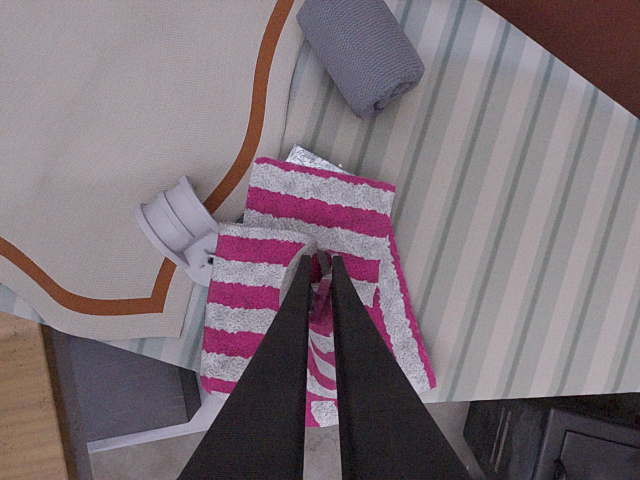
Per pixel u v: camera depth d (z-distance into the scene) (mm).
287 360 96
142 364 930
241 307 302
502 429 950
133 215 327
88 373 930
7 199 328
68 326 321
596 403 1065
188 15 331
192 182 313
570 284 328
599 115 330
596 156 330
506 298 327
